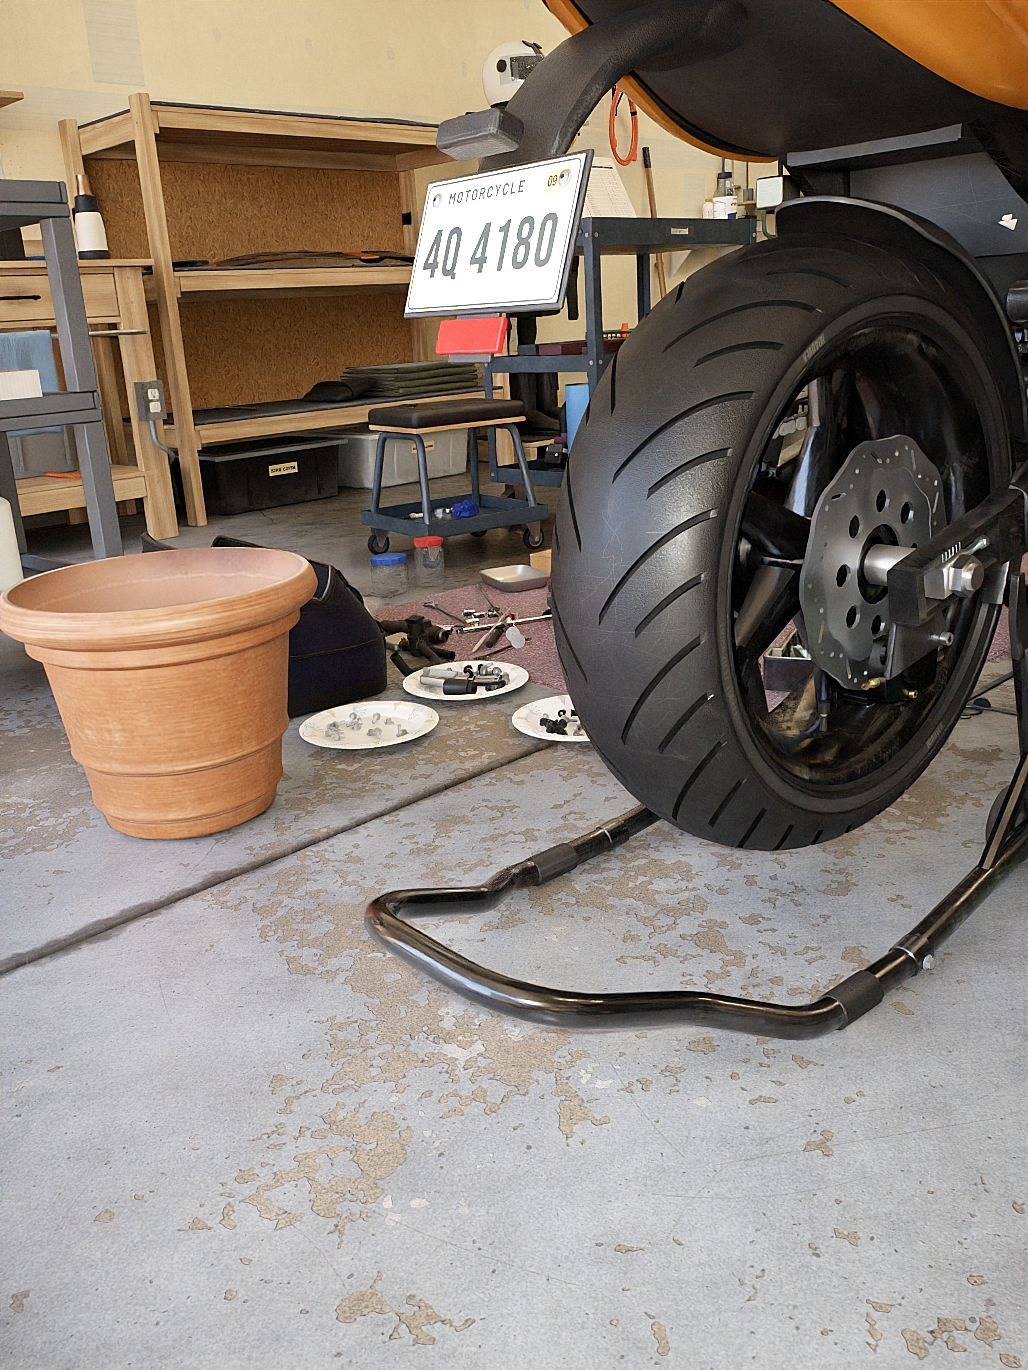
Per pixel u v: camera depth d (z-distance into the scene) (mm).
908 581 1049
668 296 1059
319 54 4546
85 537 3840
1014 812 1202
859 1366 709
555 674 2074
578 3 986
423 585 2852
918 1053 995
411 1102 972
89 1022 1114
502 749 1747
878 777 1220
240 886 1368
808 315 993
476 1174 886
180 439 3853
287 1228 845
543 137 850
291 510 4140
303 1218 853
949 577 1069
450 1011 1096
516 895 1307
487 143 831
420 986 1140
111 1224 859
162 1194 886
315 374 4781
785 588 1163
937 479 1178
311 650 1928
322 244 4696
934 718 1276
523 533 3443
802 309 998
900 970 1073
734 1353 722
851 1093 950
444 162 4668
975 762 1593
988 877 1181
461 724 1865
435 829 1488
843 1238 805
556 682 2029
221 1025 1096
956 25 913
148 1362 741
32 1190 898
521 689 2020
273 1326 763
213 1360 740
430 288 918
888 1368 706
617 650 1007
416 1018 1089
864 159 1192
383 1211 855
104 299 3448
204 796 1467
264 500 4188
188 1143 940
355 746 1749
